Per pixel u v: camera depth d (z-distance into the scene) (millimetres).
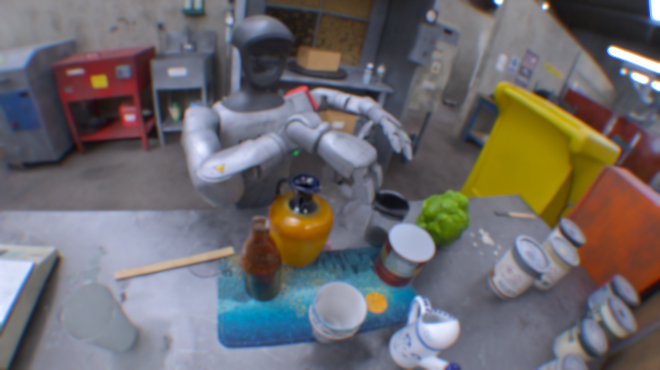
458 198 541
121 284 352
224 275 433
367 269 511
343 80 2034
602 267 661
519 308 469
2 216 332
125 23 1692
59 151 1566
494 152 1710
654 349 248
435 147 3426
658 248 451
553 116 1076
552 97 3293
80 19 1452
